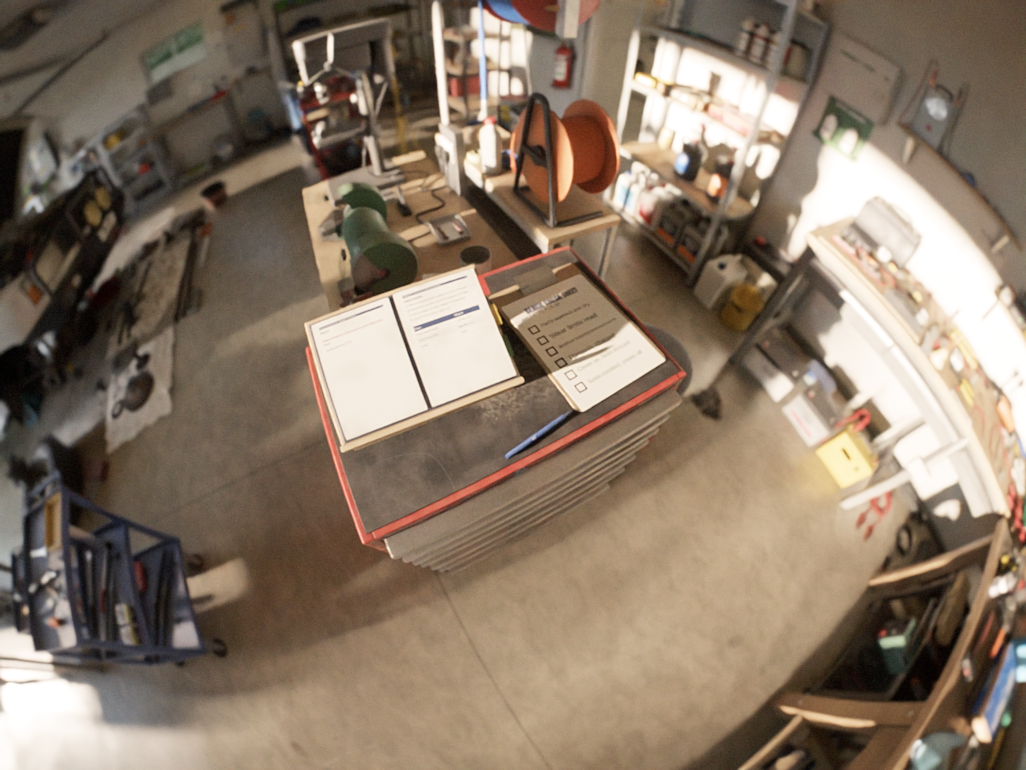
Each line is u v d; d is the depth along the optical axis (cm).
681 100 160.3
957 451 79.0
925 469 93.9
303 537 138.0
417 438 61.0
